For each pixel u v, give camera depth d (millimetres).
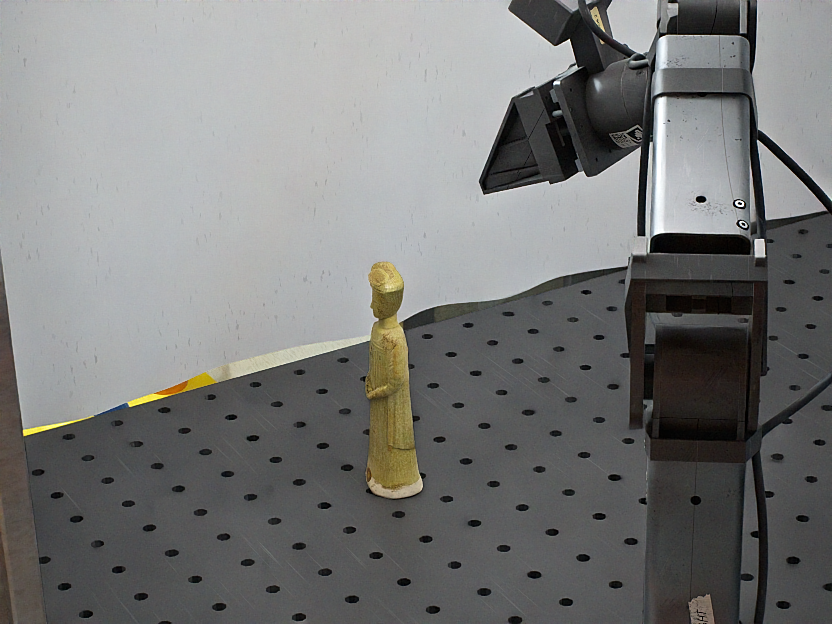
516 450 2035
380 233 2228
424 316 2407
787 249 2437
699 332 1282
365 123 2167
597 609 1788
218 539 1913
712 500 1298
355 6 2110
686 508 1303
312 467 2016
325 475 2002
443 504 1948
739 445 1275
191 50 2053
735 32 1372
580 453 2028
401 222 2249
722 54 1351
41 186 2001
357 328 2258
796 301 2313
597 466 2003
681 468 1290
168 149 2073
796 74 2441
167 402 2142
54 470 2024
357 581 1836
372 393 1928
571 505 1941
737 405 1266
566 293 2347
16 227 2009
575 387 2147
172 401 2144
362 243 2220
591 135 1507
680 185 1291
